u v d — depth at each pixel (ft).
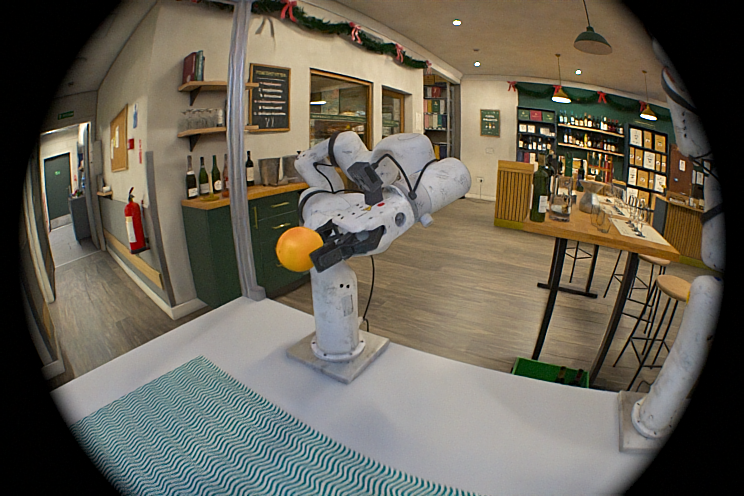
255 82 7.740
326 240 1.704
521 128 19.243
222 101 7.079
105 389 1.559
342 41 10.270
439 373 2.132
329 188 2.812
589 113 16.818
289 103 8.984
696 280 0.978
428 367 2.204
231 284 6.925
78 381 1.512
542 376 4.354
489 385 1.961
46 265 6.820
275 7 6.842
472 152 22.711
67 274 9.017
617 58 9.460
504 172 14.865
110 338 5.710
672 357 1.074
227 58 6.748
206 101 6.674
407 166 1.903
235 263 6.945
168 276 6.762
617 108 15.377
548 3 6.881
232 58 2.452
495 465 1.308
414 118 16.073
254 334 2.574
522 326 6.922
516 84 19.179
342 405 1.843
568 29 8.507
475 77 20.549
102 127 9.021
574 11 6.760
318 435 1.586
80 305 6.886
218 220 6.358
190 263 7.218
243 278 3.179
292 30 8.234
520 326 6.930
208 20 5.781
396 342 6.603
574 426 1.441
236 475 1.222
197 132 6.137
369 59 11.877
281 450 1.449
